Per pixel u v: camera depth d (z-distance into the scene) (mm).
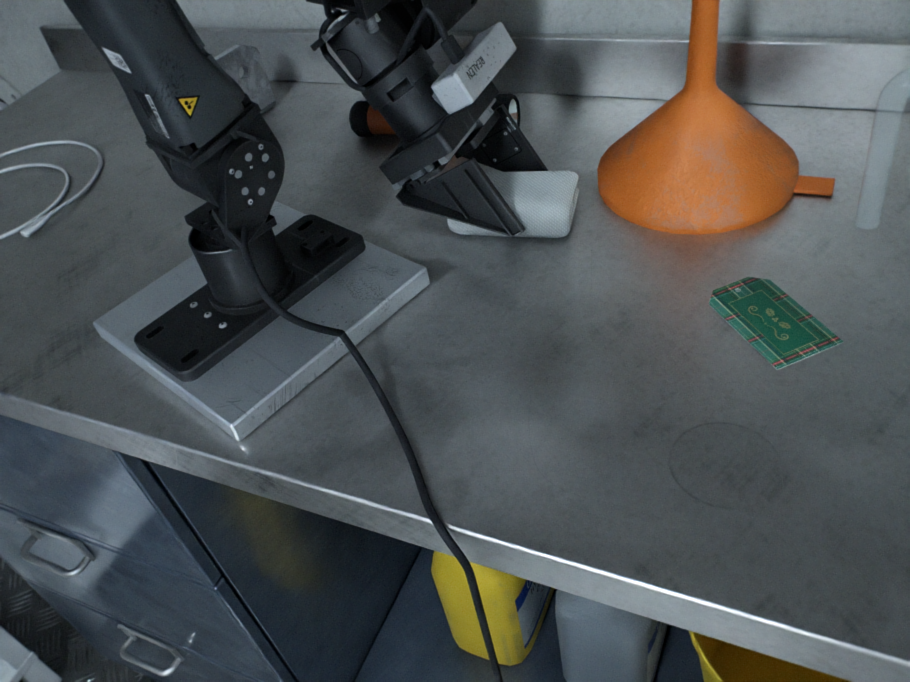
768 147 625
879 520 420
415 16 611
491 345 567
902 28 665
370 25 560
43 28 1074
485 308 597
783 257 583
